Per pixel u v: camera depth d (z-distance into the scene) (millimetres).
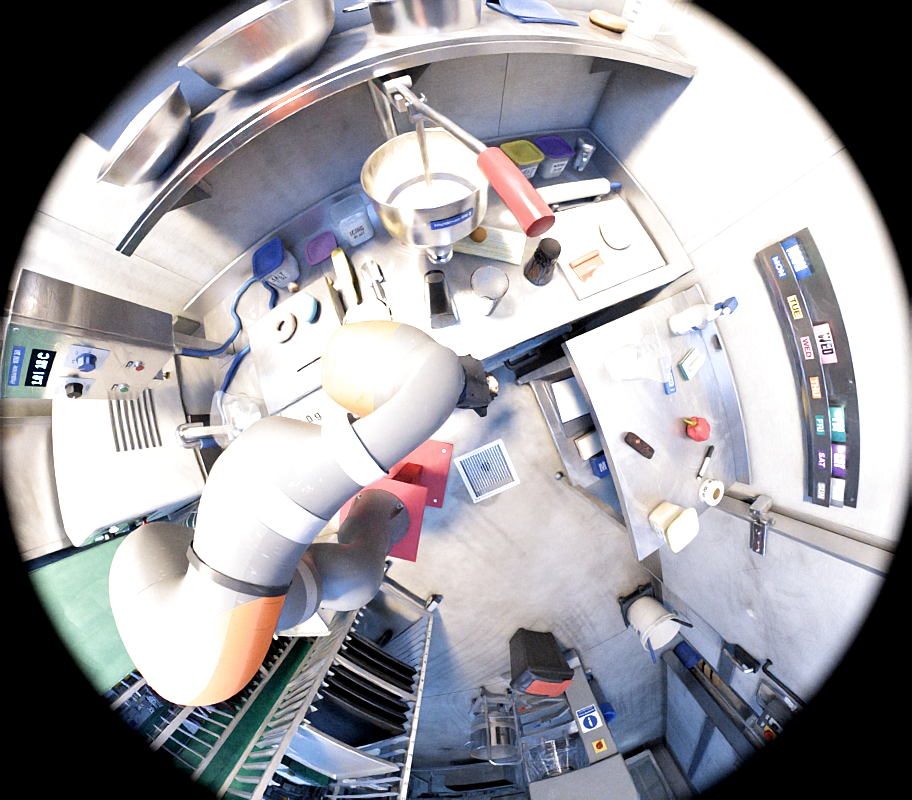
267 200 475
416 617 1536
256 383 680
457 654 1525
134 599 77
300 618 261
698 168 346
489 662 1518
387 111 319
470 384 435
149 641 64
